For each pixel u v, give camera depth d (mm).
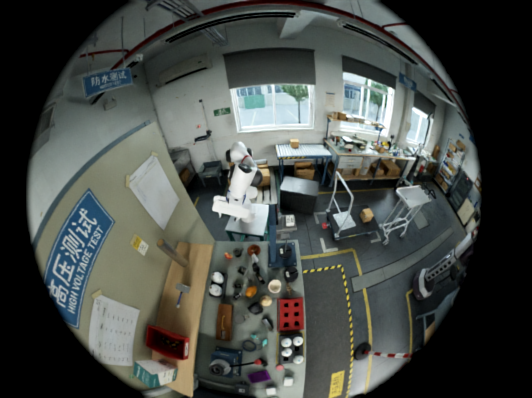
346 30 893
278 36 1382
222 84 2088
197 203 2786
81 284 107
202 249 634
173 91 2095
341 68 1610
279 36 1325
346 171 2527
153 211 510
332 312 1081
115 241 293
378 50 978
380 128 1979
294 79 1946
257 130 2717
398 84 1321
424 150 2126
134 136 390
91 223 209
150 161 496
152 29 572
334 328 917
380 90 1677
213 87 2122
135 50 562
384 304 872
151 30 582
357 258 1510
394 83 1352
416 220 1540
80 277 115
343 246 1707
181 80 1956
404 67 900
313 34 1235
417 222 1500
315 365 600
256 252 1039
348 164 2271
